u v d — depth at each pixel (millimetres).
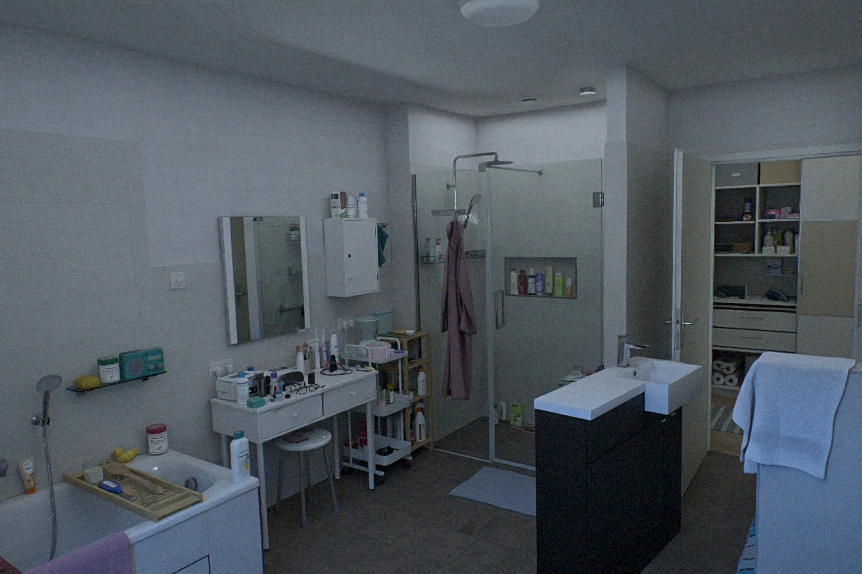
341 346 4096
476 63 3286
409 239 4380
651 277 3933
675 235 3346
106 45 2774
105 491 2460
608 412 2516
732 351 5974
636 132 3600
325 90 3833
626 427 2655
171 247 3072
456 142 4810
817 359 2226
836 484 2136
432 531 3285
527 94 4135
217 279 3287
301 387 3264
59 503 2591
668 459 3045
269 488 3633
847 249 4866
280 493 3496
